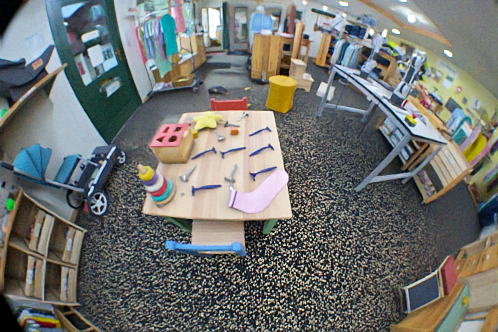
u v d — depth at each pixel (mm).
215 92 2024
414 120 551
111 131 1319
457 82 1275
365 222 984
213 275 725
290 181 1198
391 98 735
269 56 2156
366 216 1017
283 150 1408
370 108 1695
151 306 499
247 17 3706
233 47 4541
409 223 946
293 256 837
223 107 985
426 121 772
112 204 883
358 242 883
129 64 1358
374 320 468
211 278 711
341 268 772
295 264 803
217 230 662
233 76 2625
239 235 658
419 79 596
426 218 957
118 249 676
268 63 2266
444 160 754
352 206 1075
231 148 702
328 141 1553
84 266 457
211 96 2030
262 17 1959
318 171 1281
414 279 591
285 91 1585
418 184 1121
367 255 812
